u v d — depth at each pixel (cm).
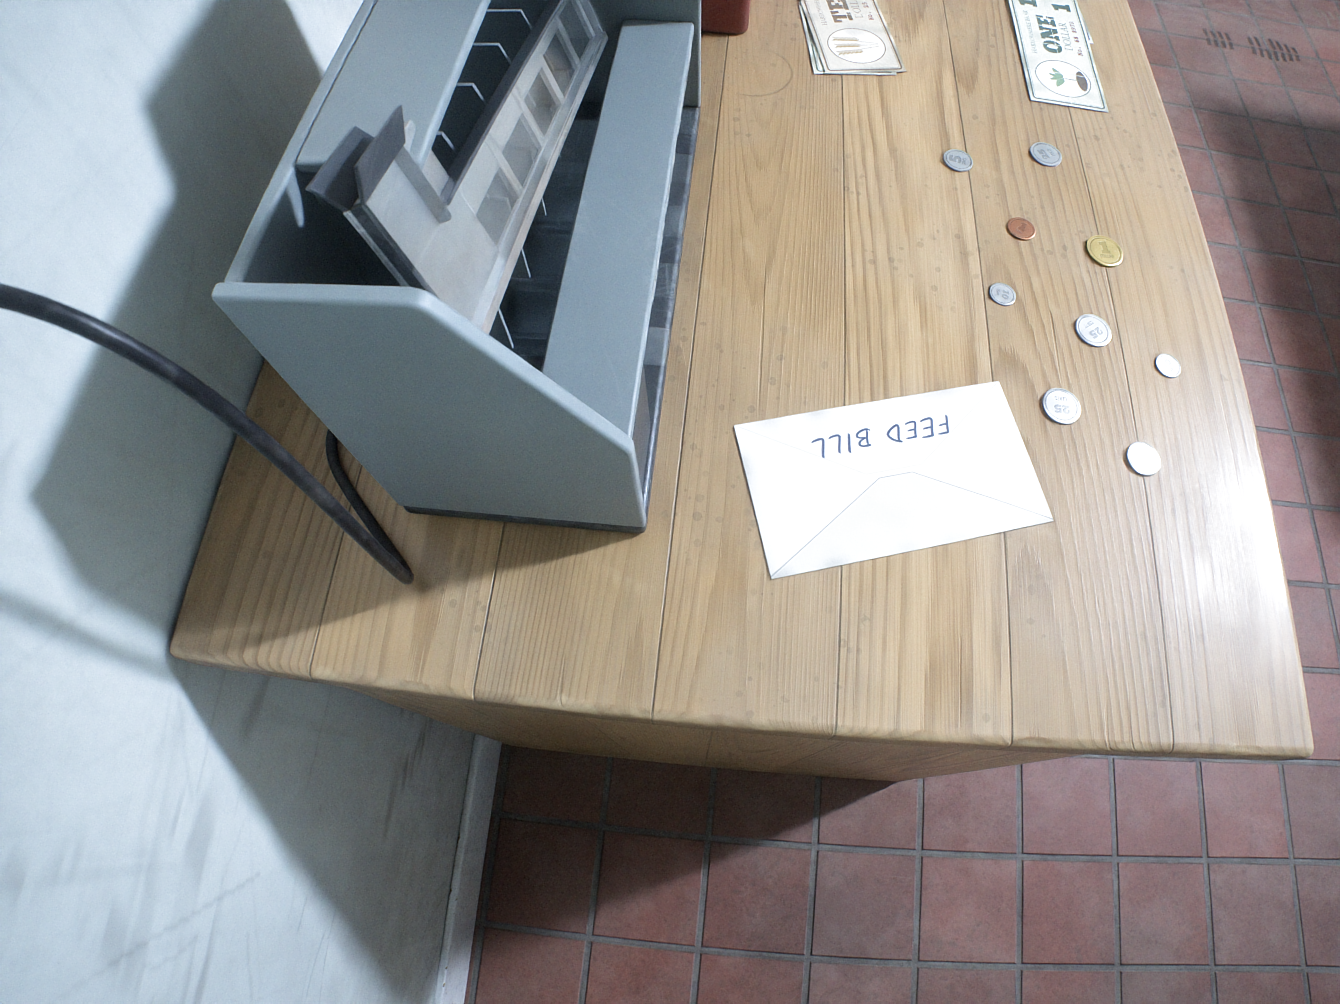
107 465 33.3
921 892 99.8
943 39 56.4
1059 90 54.1
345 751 61.2
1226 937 96.1
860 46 55.4
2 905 28.2
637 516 37.6
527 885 100.4
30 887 29.6
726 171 50.2
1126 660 37.6
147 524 36.4
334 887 59.6
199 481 40.5
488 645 38.0
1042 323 45.6
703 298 46.1
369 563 39.7
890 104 53.1
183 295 37.4
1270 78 167.0
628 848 102.4
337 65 27.1
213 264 39.5
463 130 34.0
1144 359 44.7
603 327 35.5
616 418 33.6
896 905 99.2
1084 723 36.4
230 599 38.9
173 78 34.0
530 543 40.1
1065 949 96.4
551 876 100.9
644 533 40.3
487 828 102.4
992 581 39.3
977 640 38.1
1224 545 40.0
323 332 24.1
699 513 40.7
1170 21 174.7
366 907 66.0
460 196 27.7
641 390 35.7
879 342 44.9
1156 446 42.3
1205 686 36.9
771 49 55.5
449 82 26.4
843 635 38.2
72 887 31.9
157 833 37.9
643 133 40.5
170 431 37.6
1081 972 95.1
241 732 46.0
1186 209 49.7
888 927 98.1
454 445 31.7
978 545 40.0
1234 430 42.8
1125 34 57.6
